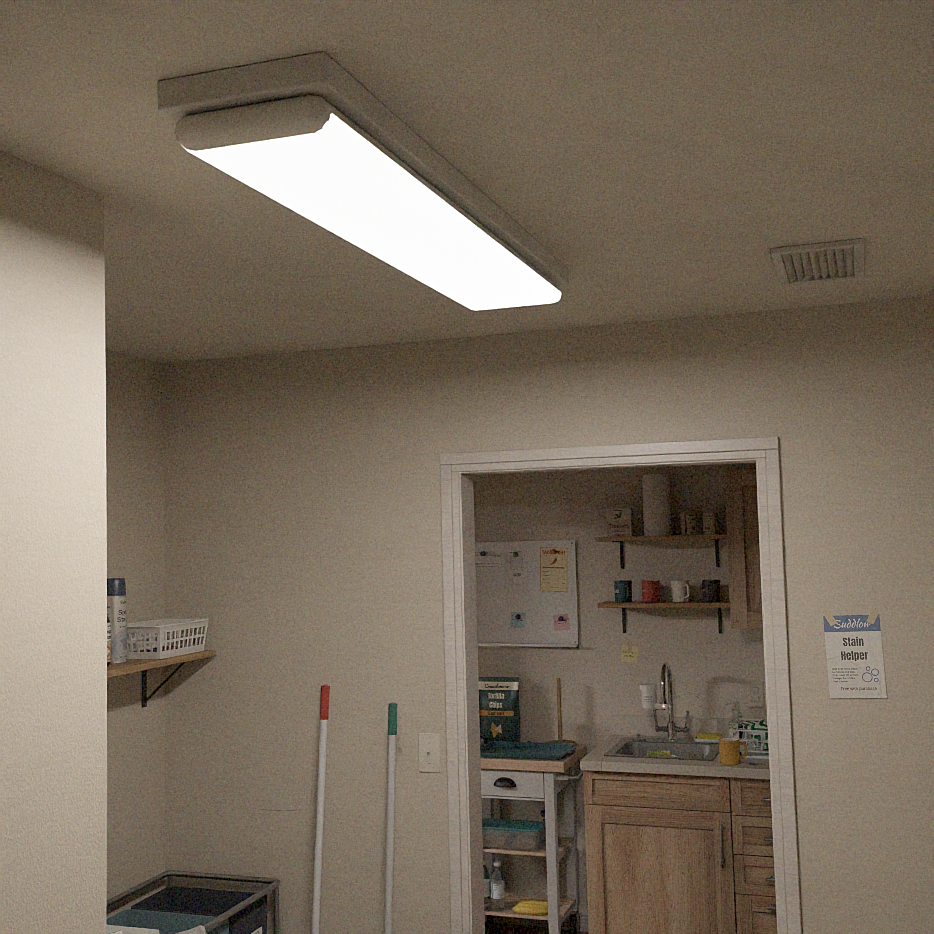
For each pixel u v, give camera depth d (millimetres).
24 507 1712
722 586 5116
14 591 1685
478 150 1746
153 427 3666
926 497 2937
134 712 3509
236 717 3573
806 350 3054
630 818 4624
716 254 2446
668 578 5198
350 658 3453
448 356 3396
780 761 3010
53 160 1750
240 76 1414
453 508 3358
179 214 2048
